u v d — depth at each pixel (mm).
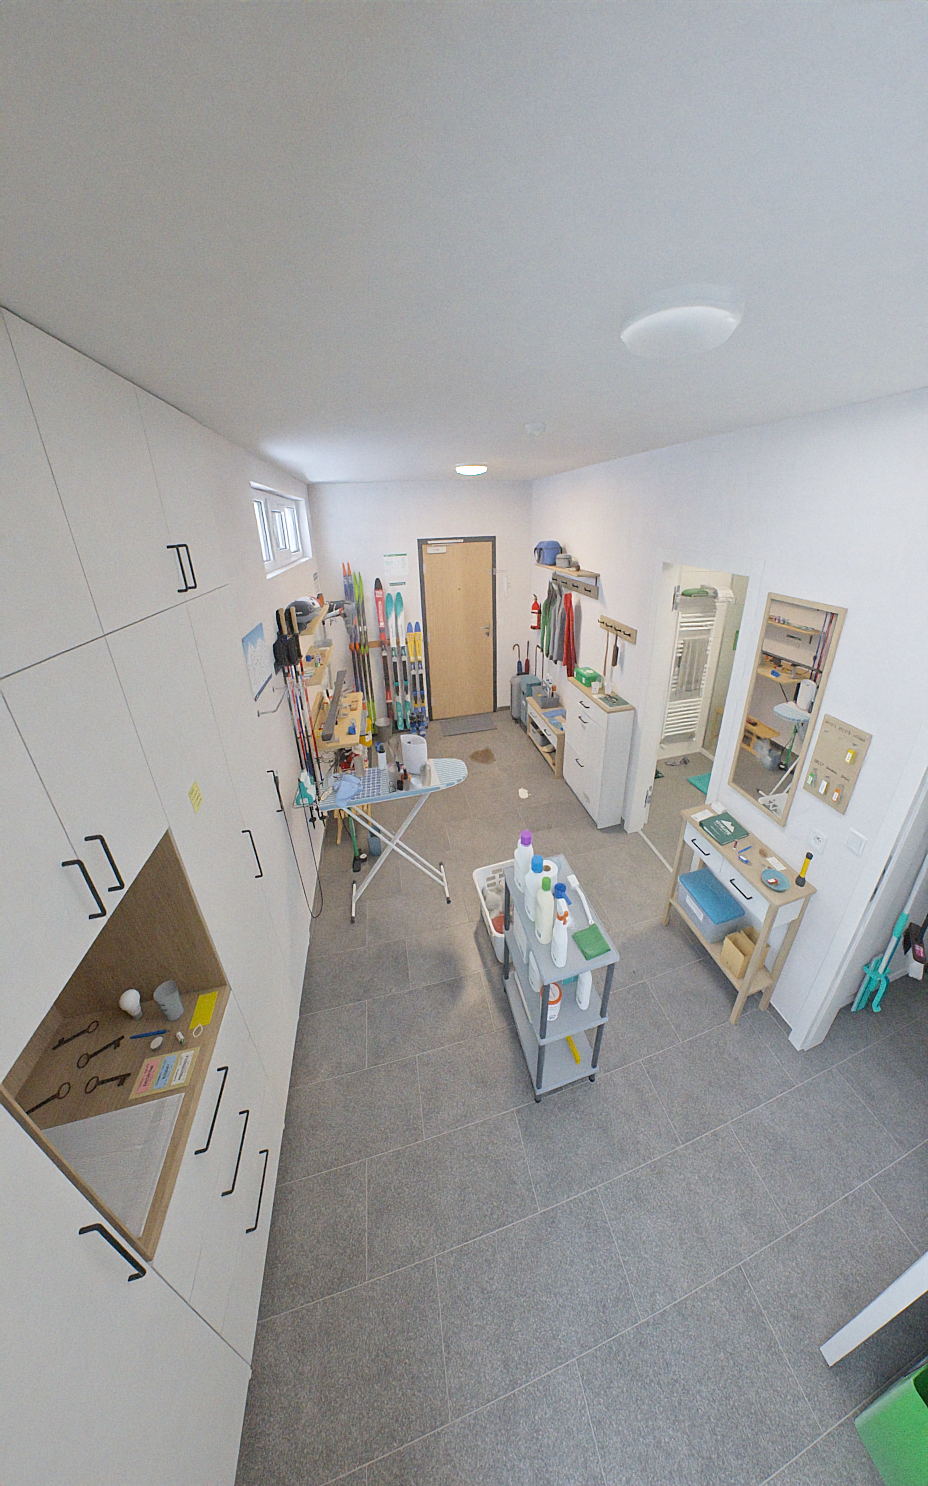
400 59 393
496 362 1242
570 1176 1707
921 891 2031
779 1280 1406
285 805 2578
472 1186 1687
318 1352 1299
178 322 882
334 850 3568
